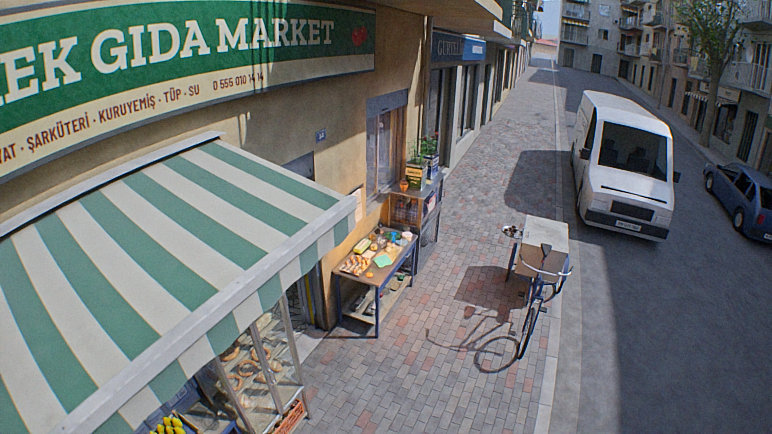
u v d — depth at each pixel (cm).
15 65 70.8
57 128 96.3
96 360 64.8
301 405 271.1
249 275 105.7
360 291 432.2
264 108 227.4
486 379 332.8
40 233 89.5
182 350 80.7
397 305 436.9
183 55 146.7
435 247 559.7
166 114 148.2
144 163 139.3
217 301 93.7
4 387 44.7
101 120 115.6
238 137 212.1
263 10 186.0
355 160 366.3
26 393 47.3
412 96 474.4
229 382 175.6
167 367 77.5
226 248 114.2
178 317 85.7
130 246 101.4
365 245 400.3
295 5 209.8
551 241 416.3
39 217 95.1
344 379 332.2
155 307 85.6
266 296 115.2
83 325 70.9
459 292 461.0
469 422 287.0
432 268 509.1
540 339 379.5
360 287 439.2
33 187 96.7
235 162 165.2
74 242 93.2
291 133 261.3
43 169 100.1
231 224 125.5
